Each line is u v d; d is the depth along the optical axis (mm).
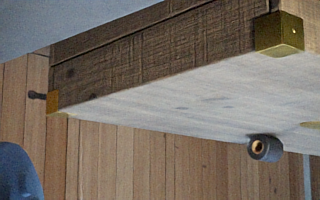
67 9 690
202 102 963
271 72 788
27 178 69
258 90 884
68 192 2471
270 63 747
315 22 722
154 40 850
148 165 2817
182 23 808
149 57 853
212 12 765
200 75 802
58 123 2489
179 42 807
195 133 1251
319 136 1288
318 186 4975
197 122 1131
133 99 942
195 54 779
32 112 2407
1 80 2330
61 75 1036
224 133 1251
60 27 749
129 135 2761
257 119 1102
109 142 2669
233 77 812
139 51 873
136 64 874
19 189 68
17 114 2357
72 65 1013
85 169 2551
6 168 65
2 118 2307
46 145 2430
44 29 756
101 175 2608
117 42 920
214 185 3131
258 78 817
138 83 864
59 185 2445
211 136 1288
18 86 2380
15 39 794
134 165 2754
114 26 933
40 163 2397
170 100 949
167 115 1066
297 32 689
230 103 970
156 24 853
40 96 2444
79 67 995
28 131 2380
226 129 1204
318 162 5034
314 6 726
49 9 690
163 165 2887
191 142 3056
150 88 872
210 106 992
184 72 793
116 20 931
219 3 758
